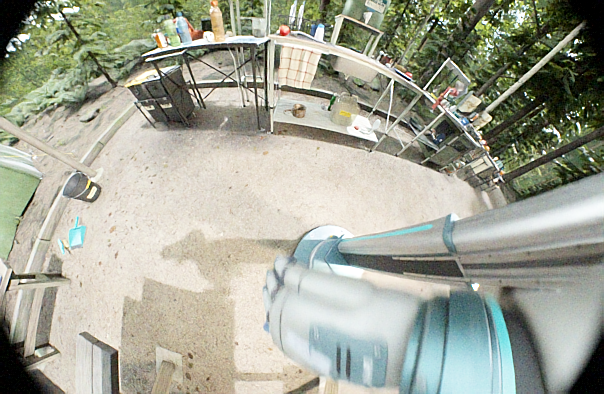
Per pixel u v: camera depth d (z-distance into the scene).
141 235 0.591
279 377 0.419
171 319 0.438
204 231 0.745
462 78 0.698
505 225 0.089
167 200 0.754
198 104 1.283
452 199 1.525
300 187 1.035
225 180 0.932
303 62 0.593
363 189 1.156
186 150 0.969
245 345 0.491
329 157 1.239
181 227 0.711
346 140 1.419
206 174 0.918
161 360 0.282
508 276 0.079
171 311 0.462
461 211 1.470
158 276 0.529
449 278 0.188
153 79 0.565
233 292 0.630
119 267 0.438
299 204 0.972
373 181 1.225
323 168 1.158
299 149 1.208
